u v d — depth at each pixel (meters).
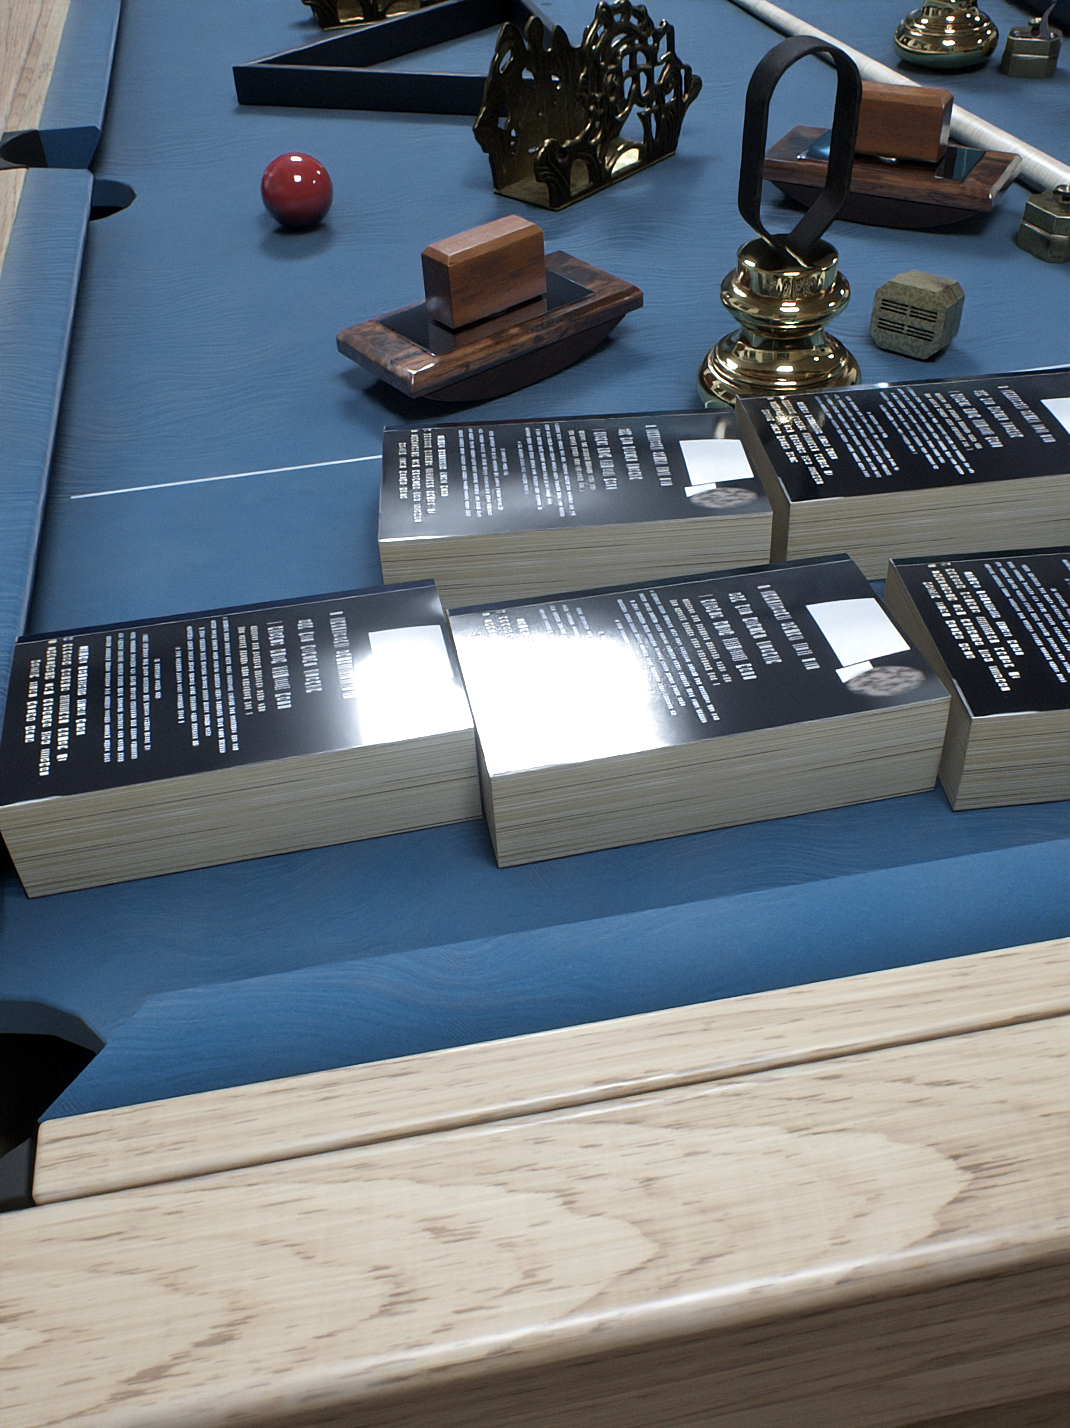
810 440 0.660
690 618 0.563
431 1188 0.383
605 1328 0.354
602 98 0.993
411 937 0.505
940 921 0.448
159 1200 0.384
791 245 0.717
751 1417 0.398
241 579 0.678
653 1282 0.360
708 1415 0.392
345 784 0.521
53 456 0.774
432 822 0.543
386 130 1.149
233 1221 0.378
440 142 1.122
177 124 1.183
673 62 1.033
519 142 1.029
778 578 0.584
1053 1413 0.534
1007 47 1.174
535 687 0.533
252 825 0.525
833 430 0.667
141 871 0.529
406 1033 0.424
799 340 0.724
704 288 0.898
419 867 0.530
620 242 0.958
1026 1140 0.386
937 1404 0.416
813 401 0.691
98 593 0.674
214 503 0.730
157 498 0.736
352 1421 0.354
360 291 0.918
